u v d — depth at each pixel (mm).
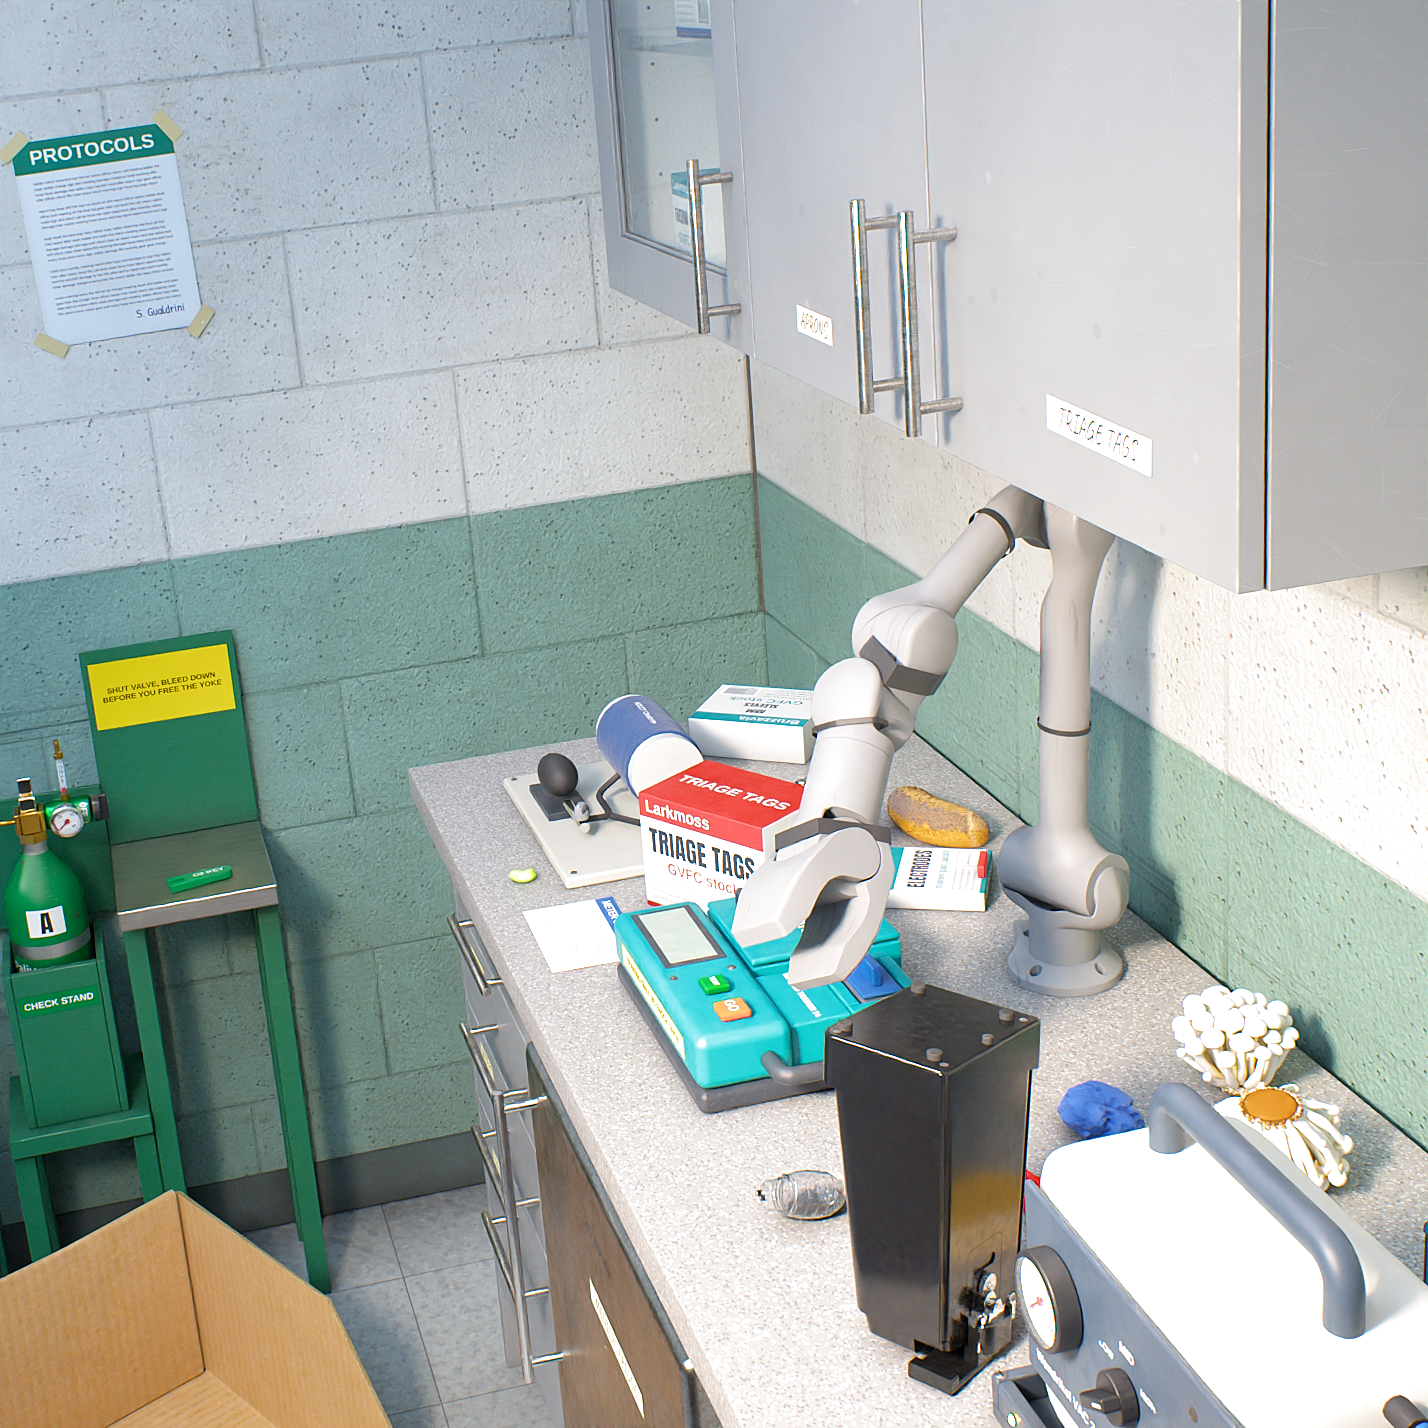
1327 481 1234
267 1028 3273
